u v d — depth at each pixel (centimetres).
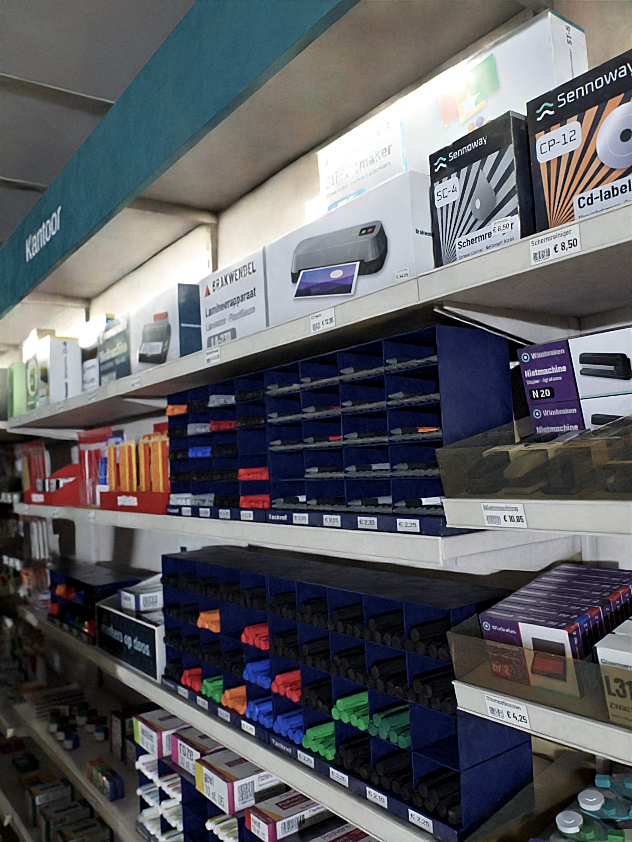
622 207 60.2
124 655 165.2
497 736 85.2
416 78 123.8
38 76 160.7
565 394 85.2
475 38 112.4
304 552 152.7
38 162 205.7
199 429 132.8
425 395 85.9
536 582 83.5
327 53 114.7
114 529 248.3
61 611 211.0
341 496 108.2
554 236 65.9
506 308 88.9
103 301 255.9
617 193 63.9
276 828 110.4
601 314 94.9
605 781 84.6
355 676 95.3
